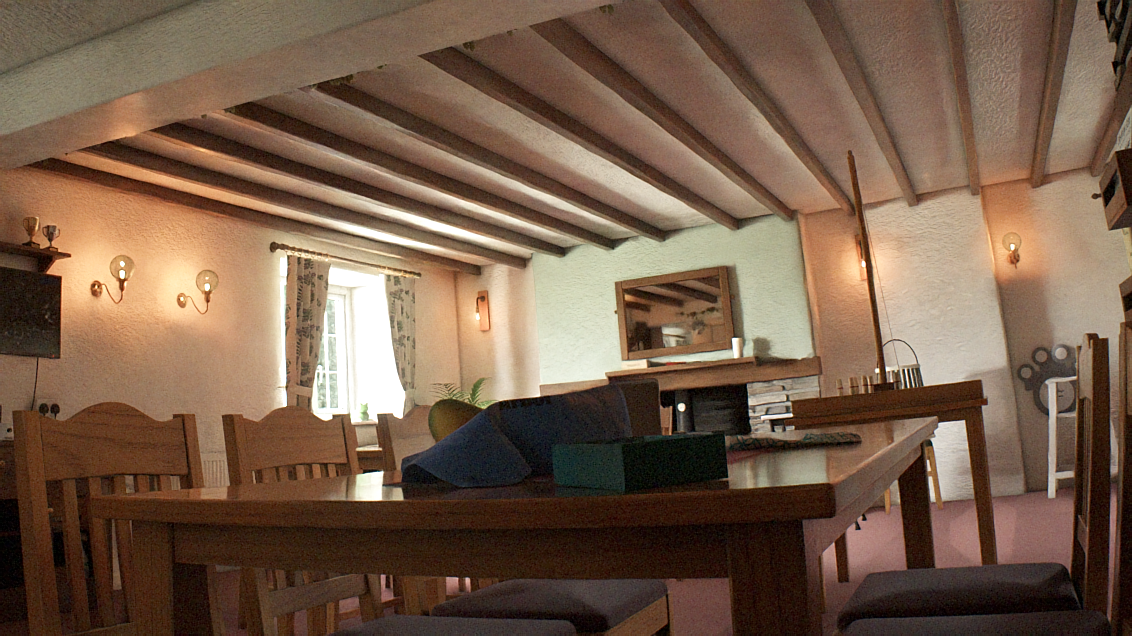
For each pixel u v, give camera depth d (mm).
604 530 769
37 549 1268
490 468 988
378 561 873
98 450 1427
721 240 7425
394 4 2854
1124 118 1980
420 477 1058
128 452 1475
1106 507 1314
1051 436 5714
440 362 8412
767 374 7003
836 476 700
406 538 863
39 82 3698
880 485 1171
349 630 1649
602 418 1078
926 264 6769
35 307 4928
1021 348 6398
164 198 5628
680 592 4194
